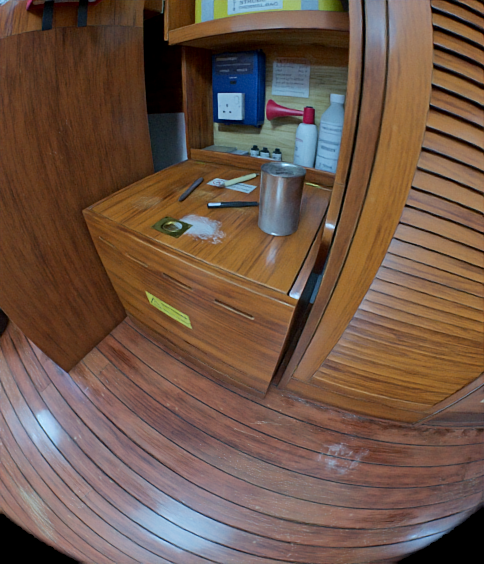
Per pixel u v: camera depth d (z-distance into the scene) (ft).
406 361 0.947
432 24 0.303
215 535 0.537
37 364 1.667
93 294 1.966
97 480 0.815
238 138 2.649
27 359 1.669
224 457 1.248
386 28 0.387
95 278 1.960
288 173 1.186
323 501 0.784
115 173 1.889
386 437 1.191
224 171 2.199
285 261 1.134
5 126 0.873
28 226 1.251
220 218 1.472
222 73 2.107
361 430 1.329
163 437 1.362
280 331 1.028
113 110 1.637
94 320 2.019
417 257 0.702
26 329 1.285
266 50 1.932
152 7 1.461
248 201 1.587
